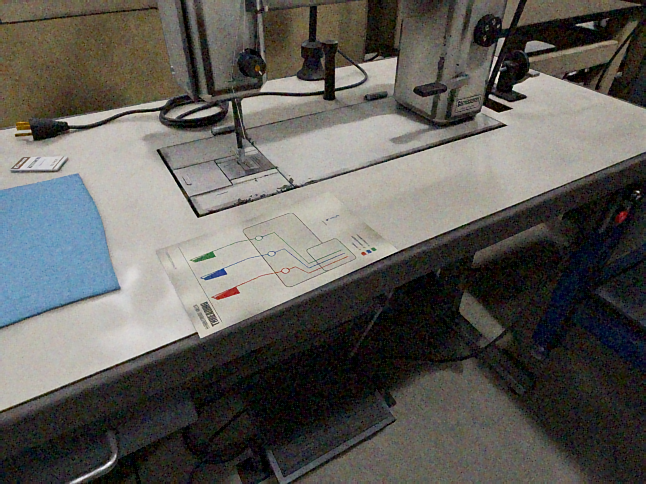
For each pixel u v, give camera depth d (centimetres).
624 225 94.9
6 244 43.2
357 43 107.9
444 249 45.6
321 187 52.6
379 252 43.1
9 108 79.3
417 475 100.0
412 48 63.0
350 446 97.0
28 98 80.0
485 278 150.2
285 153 58.5
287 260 42.3
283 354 119.8
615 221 69.8
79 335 35.2
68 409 31.6
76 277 39.7
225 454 103.4
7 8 71.5
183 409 41.3
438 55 59.2
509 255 159.6
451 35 56.7
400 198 50.8
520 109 71.3
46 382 31.9
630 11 156.0
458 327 127.4
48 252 42.3
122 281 40.0
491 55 60.8
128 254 42.9
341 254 42.9
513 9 123.3
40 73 78.8
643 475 100.3
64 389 31.5
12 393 31.2
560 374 120.9
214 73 44.2
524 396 115.6
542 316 117.7
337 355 109.4
